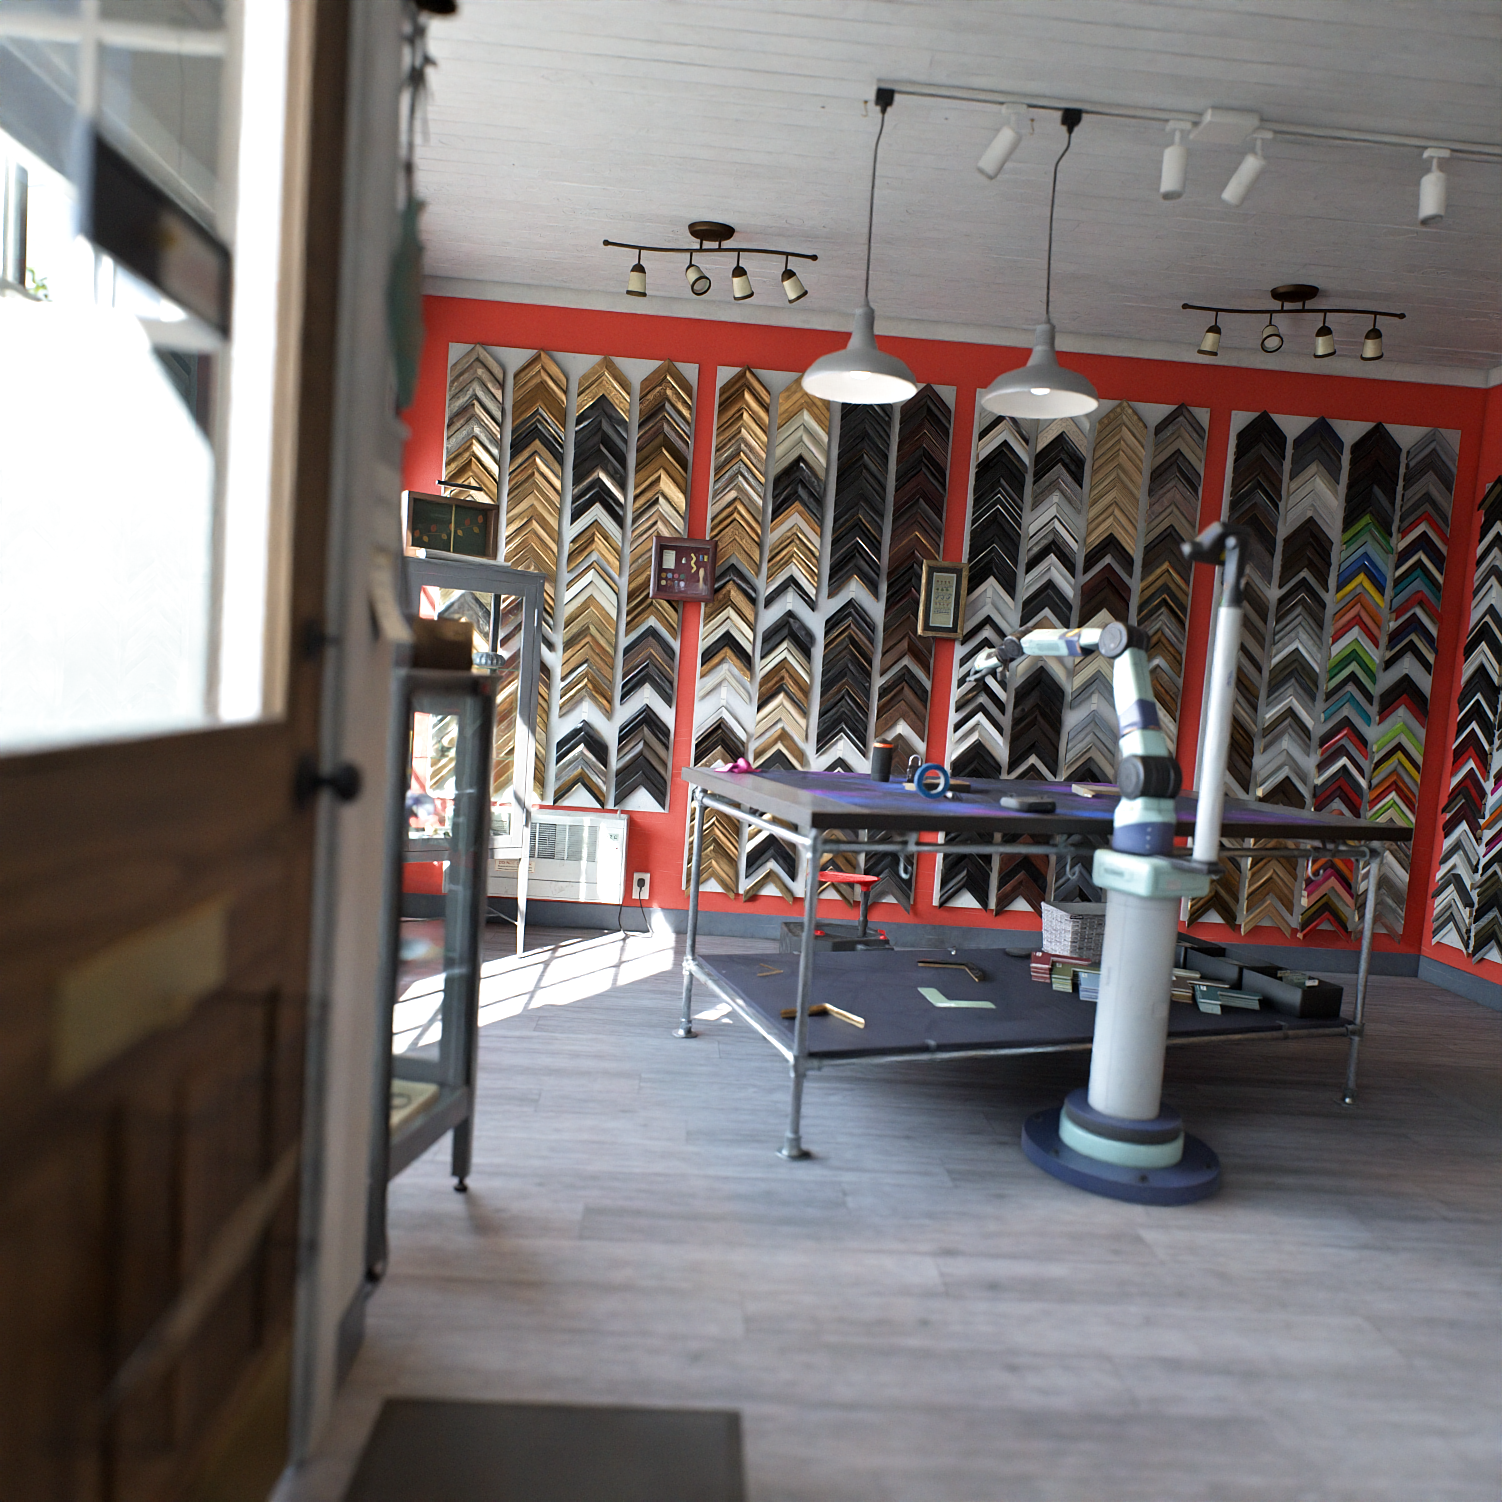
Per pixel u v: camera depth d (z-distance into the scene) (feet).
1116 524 15.889
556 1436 5.440
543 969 13.763
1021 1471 5.461
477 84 10.062
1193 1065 11.865
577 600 15.632
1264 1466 5.624
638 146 11.037
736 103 10.086
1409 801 16.449
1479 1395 6.354
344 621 4.890
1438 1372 6.552
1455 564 16.289
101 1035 3.109
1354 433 16.029
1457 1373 6.555
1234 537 8.324
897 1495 5.239
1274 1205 8.622
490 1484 5.095
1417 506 16.098
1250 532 8.463
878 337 15.641
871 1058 9.055
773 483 15.594
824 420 15.567
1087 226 12.137
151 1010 3.399
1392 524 16.100
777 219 12.555
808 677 15.823
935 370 15.714
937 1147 9.259
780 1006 10.034
